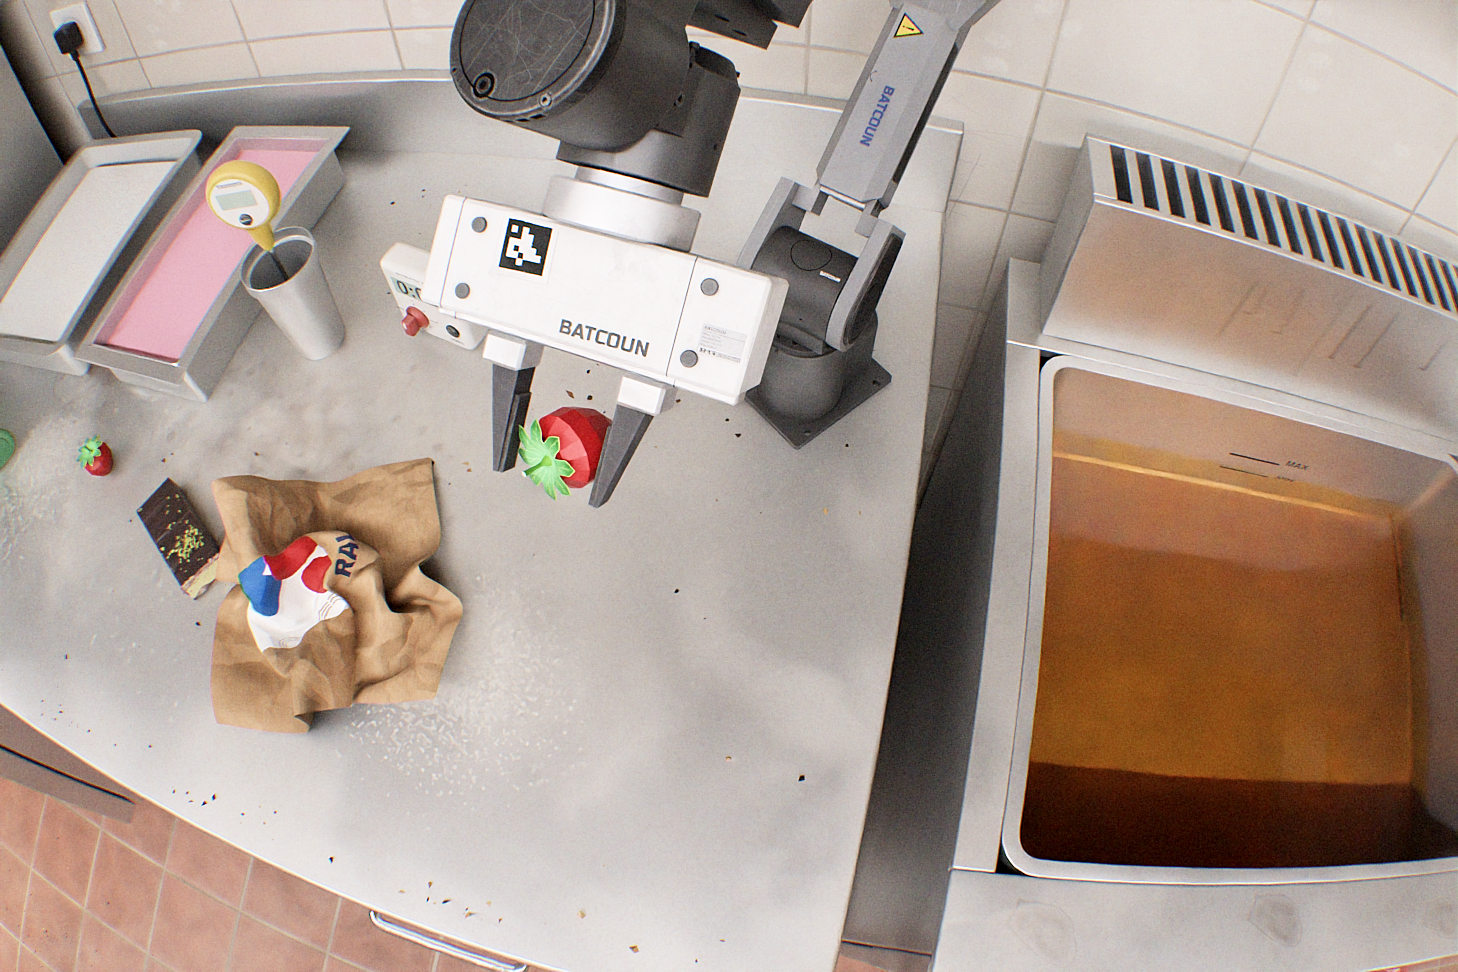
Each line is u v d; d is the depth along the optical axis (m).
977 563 0.669
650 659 0.577
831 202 0.787
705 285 0.293
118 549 0.606
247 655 0.557
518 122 0.235
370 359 0.700
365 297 0.735
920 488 1.263
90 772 1.050
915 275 0.743
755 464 0.650
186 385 0.654
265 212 0.556
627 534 0.622
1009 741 0.546
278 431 0.665
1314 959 0.445
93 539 0.610
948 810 0.563
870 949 0.749
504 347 0.325
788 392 0.632
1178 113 0.632
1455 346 0.563
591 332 0.306
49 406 0.683
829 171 0.539
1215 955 0.458
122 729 0.529
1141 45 0.587
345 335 0.714
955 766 0.578
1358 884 0.469
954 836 0.522
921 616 0.945
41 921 1.125
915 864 0.629
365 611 0.567
